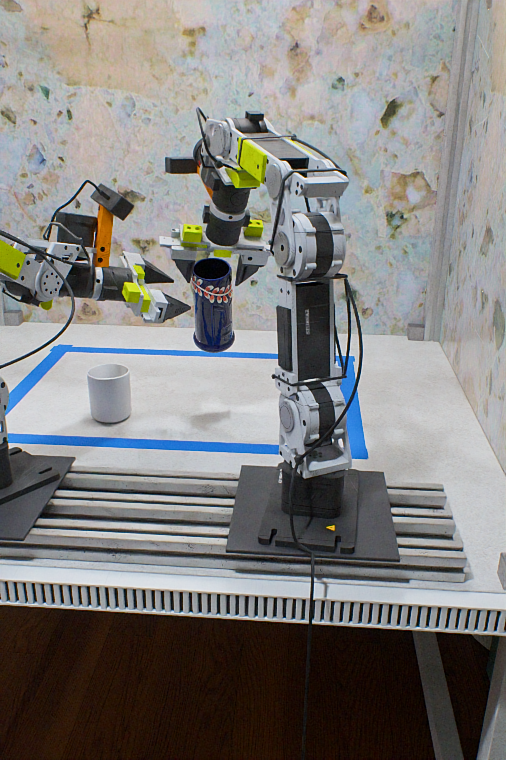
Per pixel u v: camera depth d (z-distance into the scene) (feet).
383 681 6.027
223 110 5.588
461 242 5.332
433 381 5.229
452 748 4.574
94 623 6.631
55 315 6.362
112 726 5.568
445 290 5.861
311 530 3.128
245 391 5.012
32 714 5.664
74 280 3.638
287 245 2.896
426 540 3.158
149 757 5.315
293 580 3.106
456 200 5.572
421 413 4.710
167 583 3.081
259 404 4.810
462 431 4.469
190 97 5.569
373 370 5.418
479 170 4.862
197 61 5.465
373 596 3.020
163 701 5.801
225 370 5.379
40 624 6.610
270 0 5.267
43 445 4.224
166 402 4.821
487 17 4.812
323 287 3.059
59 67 5.556
